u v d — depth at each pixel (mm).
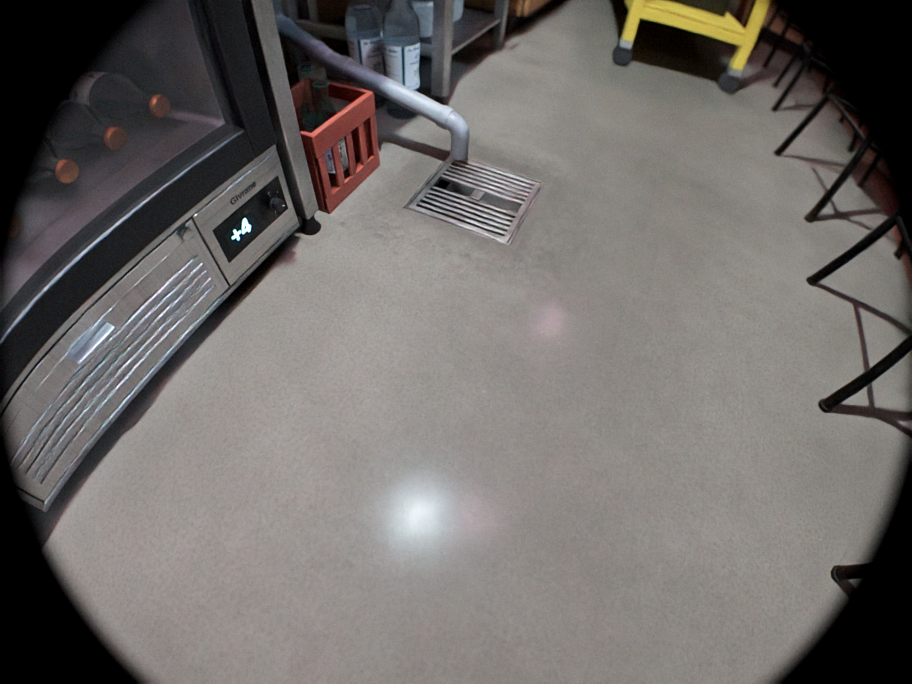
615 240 824
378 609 447
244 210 602
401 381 613
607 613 457
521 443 571
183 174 466
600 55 1420
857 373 679
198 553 461
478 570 478
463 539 497
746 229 886
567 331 686
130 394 526
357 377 612
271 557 468
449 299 708
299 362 620
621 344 678
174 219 480
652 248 819
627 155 1016
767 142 1159
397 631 435
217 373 600
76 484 487
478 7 1411
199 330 640
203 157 485
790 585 474
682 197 932
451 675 414
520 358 650
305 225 763
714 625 449
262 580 453
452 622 444
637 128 1107
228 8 414
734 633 443
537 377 632
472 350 652
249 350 626
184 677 382
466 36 1134
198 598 433
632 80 1308
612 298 734
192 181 482
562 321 697
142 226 442
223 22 419
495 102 1125
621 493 539
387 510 510
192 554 460
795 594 467
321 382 604
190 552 461
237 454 535
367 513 506
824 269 762
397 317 679
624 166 985
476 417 588
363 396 595
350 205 831
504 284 736
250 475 521
